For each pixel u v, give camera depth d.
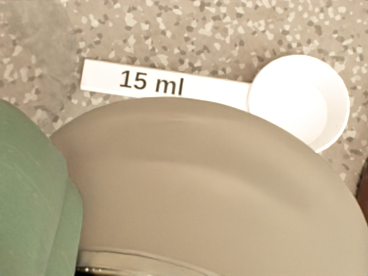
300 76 0.307
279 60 0.293
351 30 0.322
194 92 0.291
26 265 0.053
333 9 0.321
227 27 0.310
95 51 0.297
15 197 0.056
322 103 0.307
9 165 0.059
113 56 0.298
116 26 0.300
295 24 0.317
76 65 0.294
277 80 0.308
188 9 0.307
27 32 0.292
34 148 0.063
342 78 0.319
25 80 0.289
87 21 0.297
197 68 0.305
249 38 0.311
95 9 0.299
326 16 0.320
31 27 0.292
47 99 0.290
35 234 0.056
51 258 0.057
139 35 0.301
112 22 0.300
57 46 0.294
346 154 0.315
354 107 0.318
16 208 0.056
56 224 0.059
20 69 0.289
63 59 0.293
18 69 0.289
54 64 0.292
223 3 0.311
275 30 0.314
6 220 0.054
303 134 0.305
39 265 0.054
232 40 0.310
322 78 0.300
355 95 0.319
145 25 0.302
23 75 0.289
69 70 0.293
